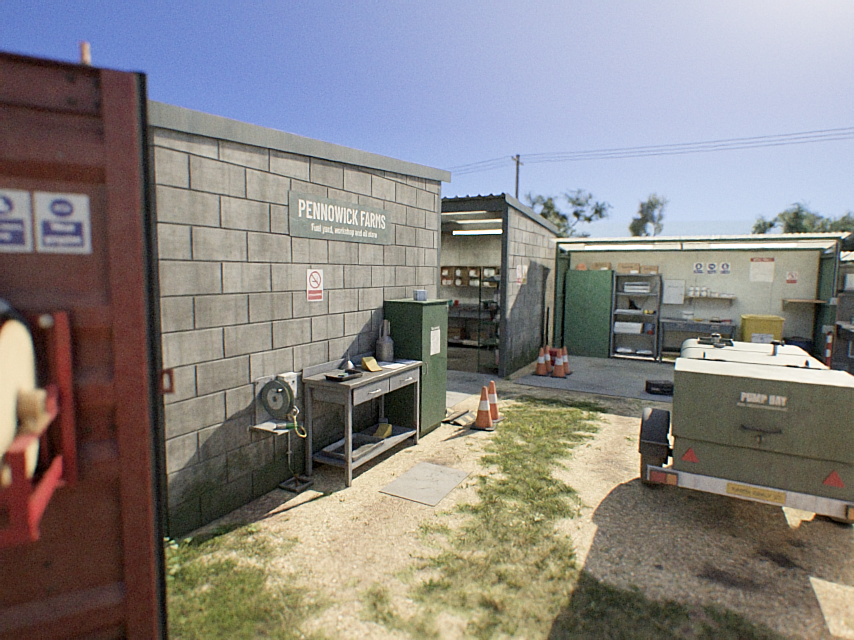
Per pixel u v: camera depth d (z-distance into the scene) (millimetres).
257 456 3738
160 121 2897
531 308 9309
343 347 4602
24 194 1642
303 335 4114
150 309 1857
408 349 5042
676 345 9780
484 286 11235
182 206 3080
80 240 1723
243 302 3541
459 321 11827
